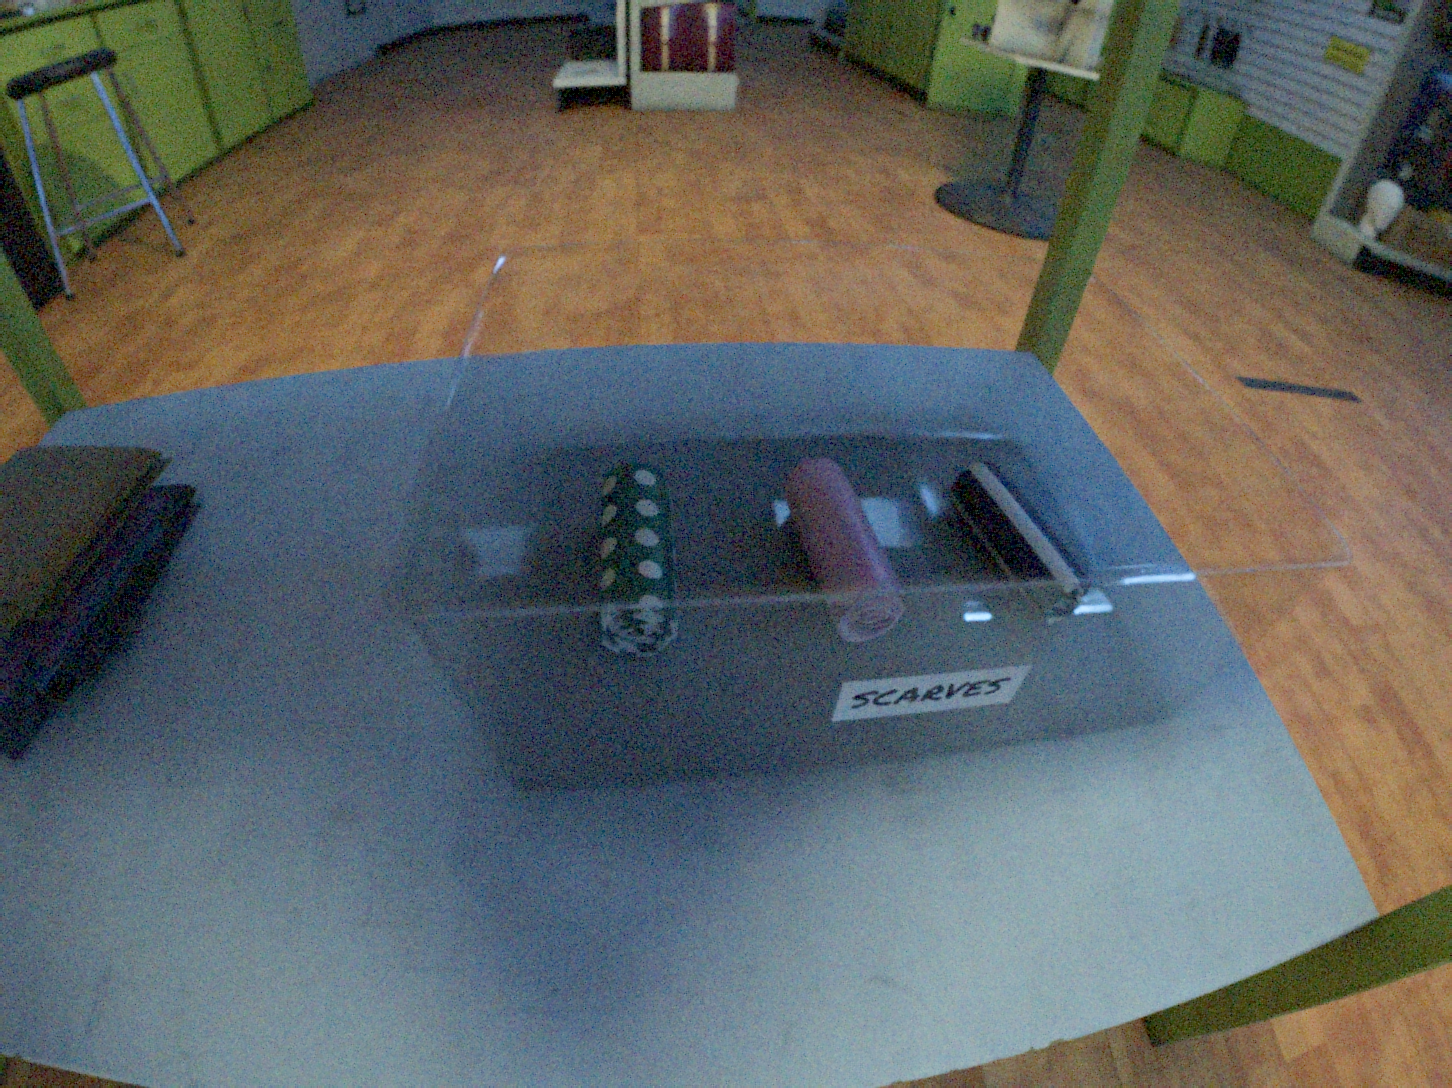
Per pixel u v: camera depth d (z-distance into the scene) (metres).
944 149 2.430
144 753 0.324
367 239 1.564
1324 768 0.659
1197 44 3.116
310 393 0.566
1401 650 0.787
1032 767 0.353
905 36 3.170
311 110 3.105
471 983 0.269
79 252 1.680
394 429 0.529
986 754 0.358
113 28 1.571
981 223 1.762
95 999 0.233
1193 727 0.370
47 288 1.428
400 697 0.365
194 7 1.979
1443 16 1.535
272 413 0.546
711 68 2.523
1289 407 1.244
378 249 1.511
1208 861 0.313
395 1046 0.247
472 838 0.315
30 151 1.167
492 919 0.290
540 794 0.333
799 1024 0.266
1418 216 2.020
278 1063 0.233
